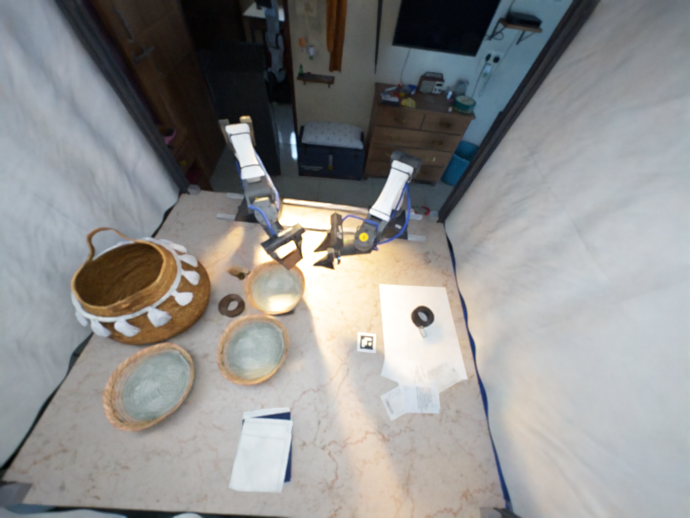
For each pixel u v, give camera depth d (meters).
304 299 0.917
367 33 1.893
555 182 0.609
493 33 1.806
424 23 1.777
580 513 0.482
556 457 0.537
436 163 2.410
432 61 2.034
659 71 0.428
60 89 0.636
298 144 2.307
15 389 0.604
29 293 0.609
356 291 0.957
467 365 0.843
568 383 0.534
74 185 0.685
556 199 0.604
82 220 0.715
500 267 0.786
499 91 2.210
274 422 0.692
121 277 0.798
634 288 0.434
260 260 0.991
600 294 0.490
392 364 0.819
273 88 3.136
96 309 0.584
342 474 0.654
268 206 0.612
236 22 3.310
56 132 0.637
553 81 0.649
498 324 0.770
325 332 0.857
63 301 0.688
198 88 2.117
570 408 0.518
